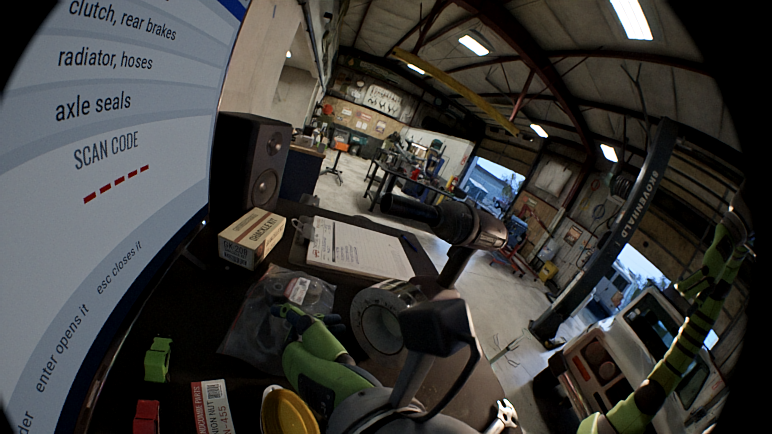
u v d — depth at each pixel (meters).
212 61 0.170
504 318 2.586
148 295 0.186
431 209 0.273
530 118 5.497
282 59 1.342
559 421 1.238
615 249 1.581
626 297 4.375
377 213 4.024
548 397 1.516
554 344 2.205
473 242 0.304
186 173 0.230
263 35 0.813
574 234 4.566
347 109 8.600
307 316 0.186
